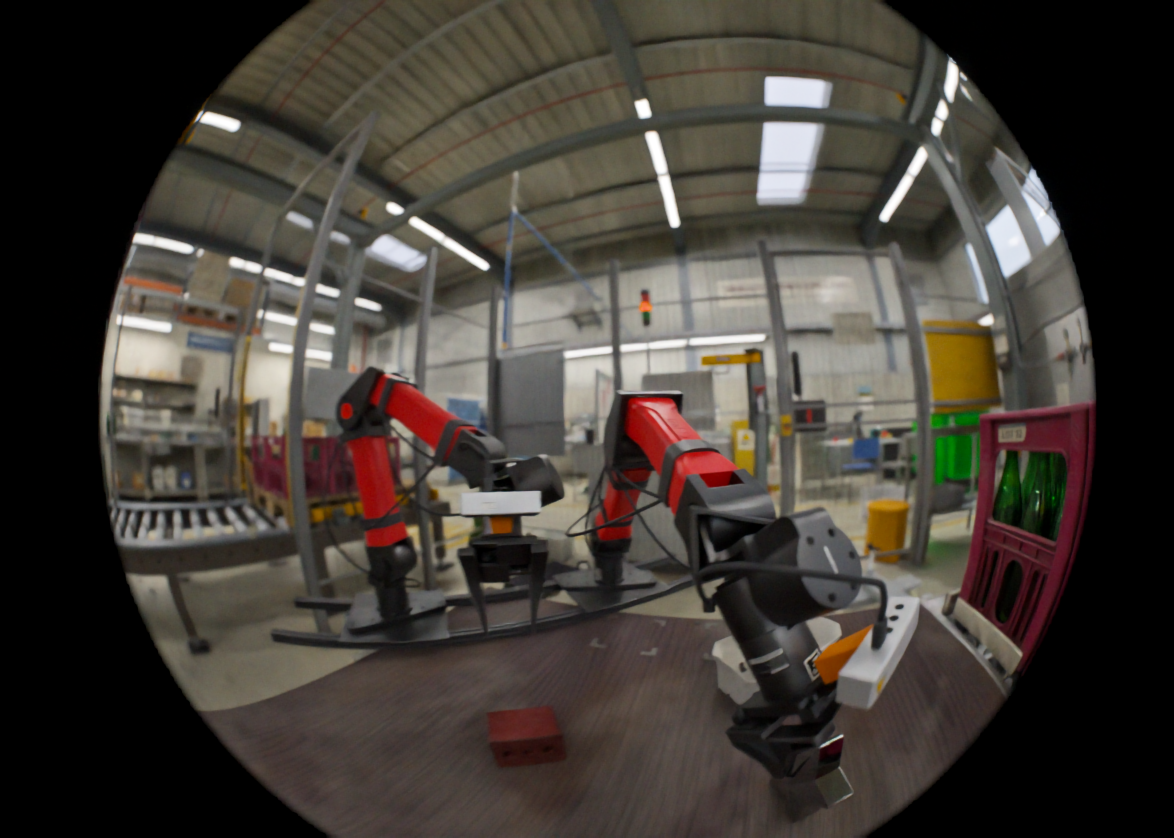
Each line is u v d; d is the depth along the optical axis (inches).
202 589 31.51
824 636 13.73
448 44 80.21
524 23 77.64
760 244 74.87
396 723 9.44
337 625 45.93
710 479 11.48
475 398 294.52
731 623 8.22
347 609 18.72
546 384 96.41
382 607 17.51
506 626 19.53
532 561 14.31
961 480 95.99
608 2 61.06
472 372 339.46
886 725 6.18
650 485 86.71
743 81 108.28
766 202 216.58
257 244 178.13
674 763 8.55
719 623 20.04
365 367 410.84
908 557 61.66
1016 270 31.73
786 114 61.85
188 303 51.42
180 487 76.50
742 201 220.43
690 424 84.44
